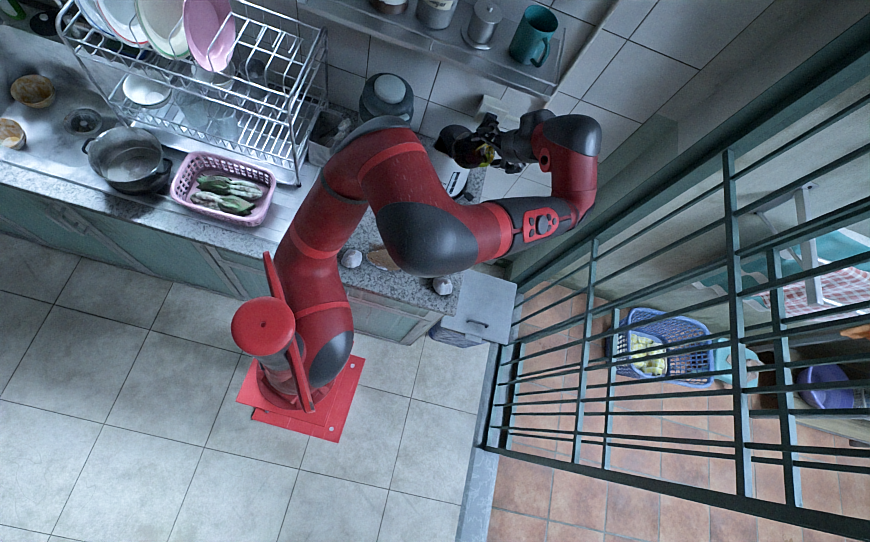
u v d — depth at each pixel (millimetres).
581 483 2002
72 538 1503
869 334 1550
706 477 2162
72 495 1543
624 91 1080
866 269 1351
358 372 1916
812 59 787
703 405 2297
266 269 625
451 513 1827
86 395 1653
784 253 1362
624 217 1355
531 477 1956
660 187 1212
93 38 1246
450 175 1218
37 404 1606
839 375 2220
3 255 1741
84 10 851
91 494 1557
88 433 1615
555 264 1778
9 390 1599
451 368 2035
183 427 1697
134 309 1794
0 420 1563
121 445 1628
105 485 1576
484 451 1940
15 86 1283
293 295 803
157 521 1578
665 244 1711
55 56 1272
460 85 1184
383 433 1868
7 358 1631
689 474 2146
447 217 519
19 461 1538
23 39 1234
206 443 1698
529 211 645
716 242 1616
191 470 1656
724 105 981
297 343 757
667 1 858
